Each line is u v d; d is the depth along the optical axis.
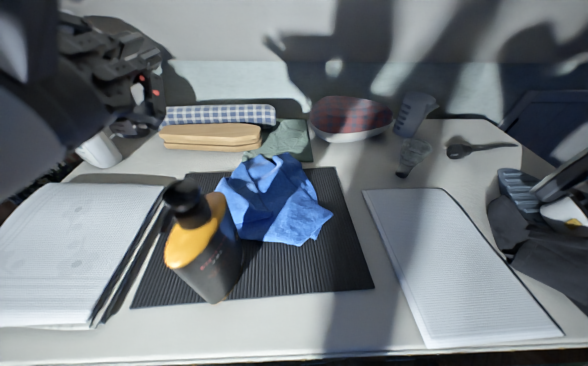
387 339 0.238
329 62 0.626
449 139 0.543
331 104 0.488
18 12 0.085
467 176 0.440
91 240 0.298
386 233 0.332
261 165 0.432
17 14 0.086
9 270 0.264
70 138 0.135
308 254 0.306
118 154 0.448
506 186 0.416
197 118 0.507
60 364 0.222
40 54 0.106
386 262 0.303
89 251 0.287
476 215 0.367
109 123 0.170
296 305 0.261
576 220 0.309
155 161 0.460
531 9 0.441
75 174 0.426
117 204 0.339
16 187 0.115
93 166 0.445
